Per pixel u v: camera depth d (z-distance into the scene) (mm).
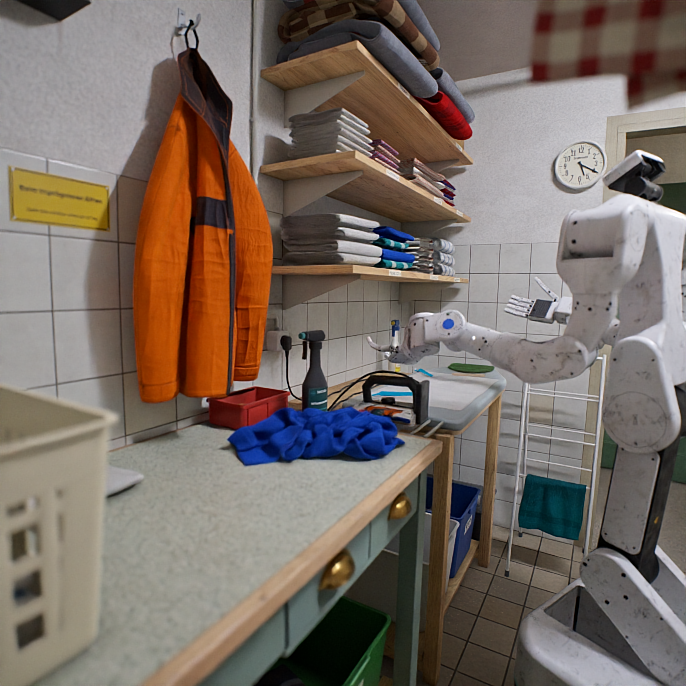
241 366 1240
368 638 1135
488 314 2302
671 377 944
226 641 467
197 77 1087
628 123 1909
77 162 893
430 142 1911
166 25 1042
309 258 1355
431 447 1058
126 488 803
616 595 1034
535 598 1789
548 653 1046
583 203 2034
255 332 1230
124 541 632
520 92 2125
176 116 995
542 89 2075
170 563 585
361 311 2019
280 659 1267
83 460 403
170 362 998
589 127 1991
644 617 982
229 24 1213
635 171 1001
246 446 993
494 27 1782
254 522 697
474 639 1570
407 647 1131
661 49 320
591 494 1799
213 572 569
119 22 940
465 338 1089
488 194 2248
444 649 1524
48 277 863
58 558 394
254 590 538
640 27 327
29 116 807
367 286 2052
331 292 1785
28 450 359
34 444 356
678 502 2626
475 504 1848
